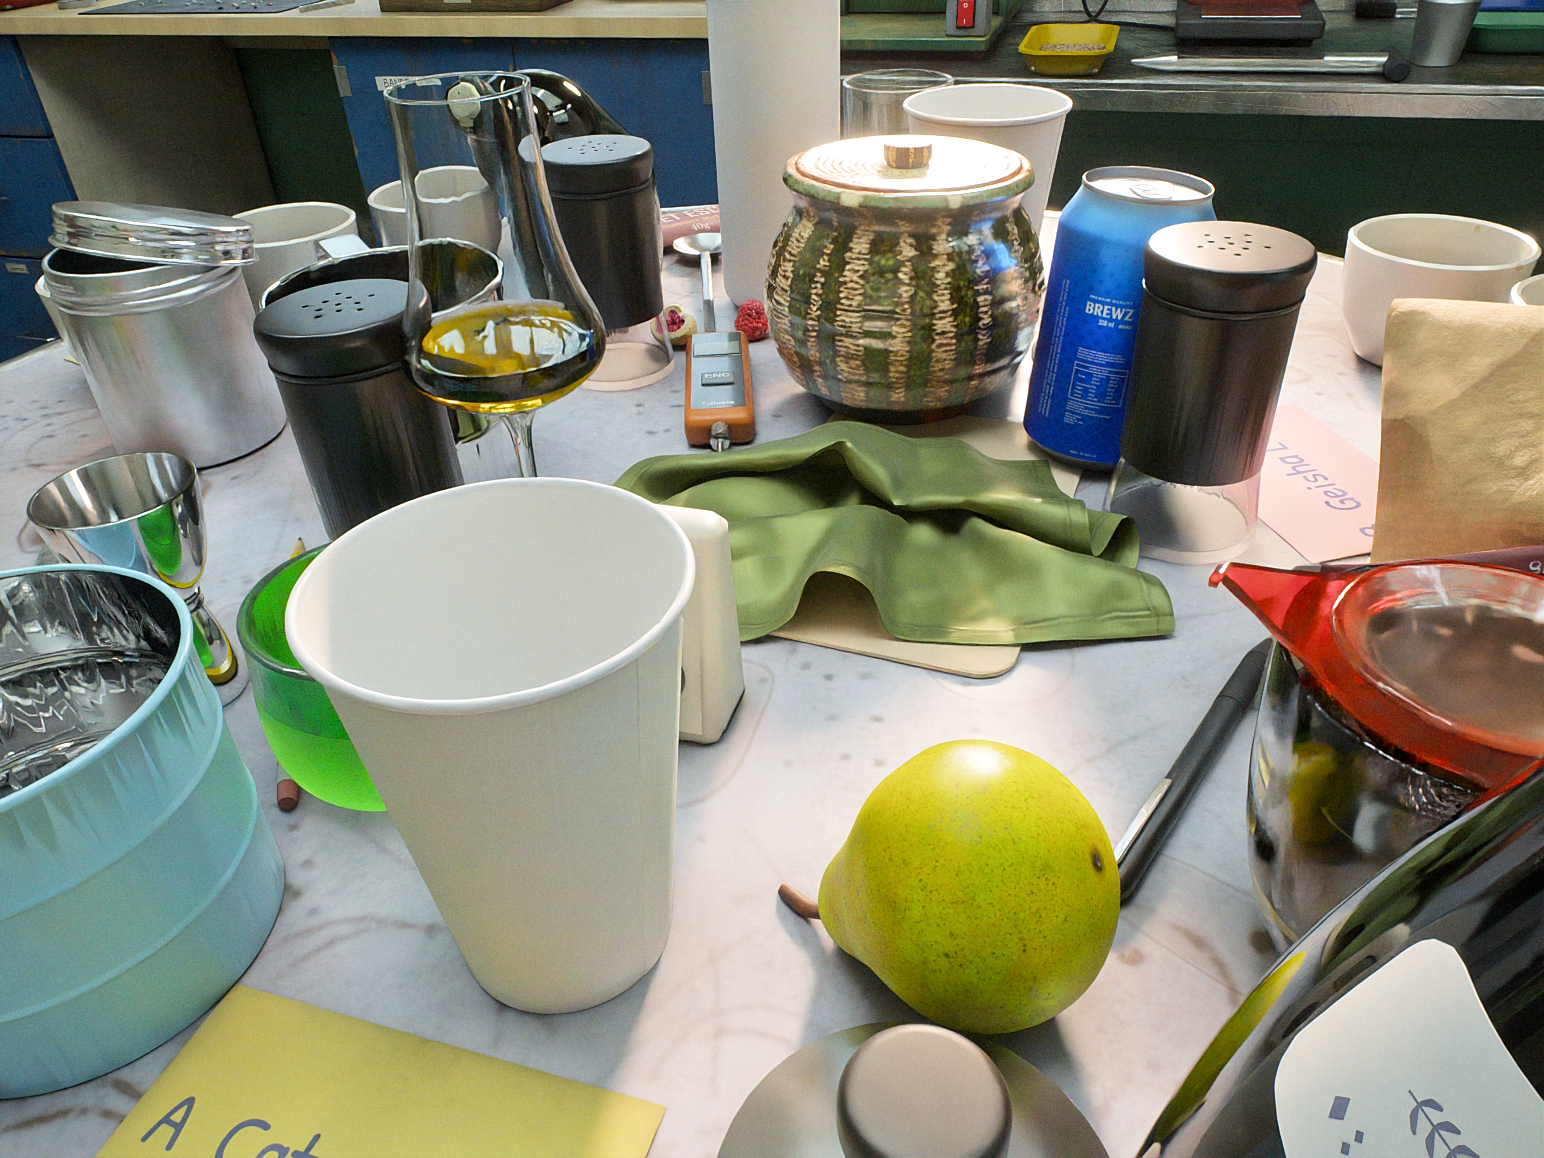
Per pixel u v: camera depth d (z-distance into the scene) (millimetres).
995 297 507
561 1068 284
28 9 2130
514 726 224
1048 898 251
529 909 265
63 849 255
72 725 346
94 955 271
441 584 293
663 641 241
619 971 294
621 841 263
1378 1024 74
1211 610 429
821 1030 290
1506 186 2018
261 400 569
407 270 541
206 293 525
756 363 636
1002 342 520
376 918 326
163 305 513
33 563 495
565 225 569
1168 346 415
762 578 445
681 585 247
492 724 223
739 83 613
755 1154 249
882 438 507
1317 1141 76
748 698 399
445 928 322
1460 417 394
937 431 553
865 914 269
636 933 290
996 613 425
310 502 528
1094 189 458
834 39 614
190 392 538
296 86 2644
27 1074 279
